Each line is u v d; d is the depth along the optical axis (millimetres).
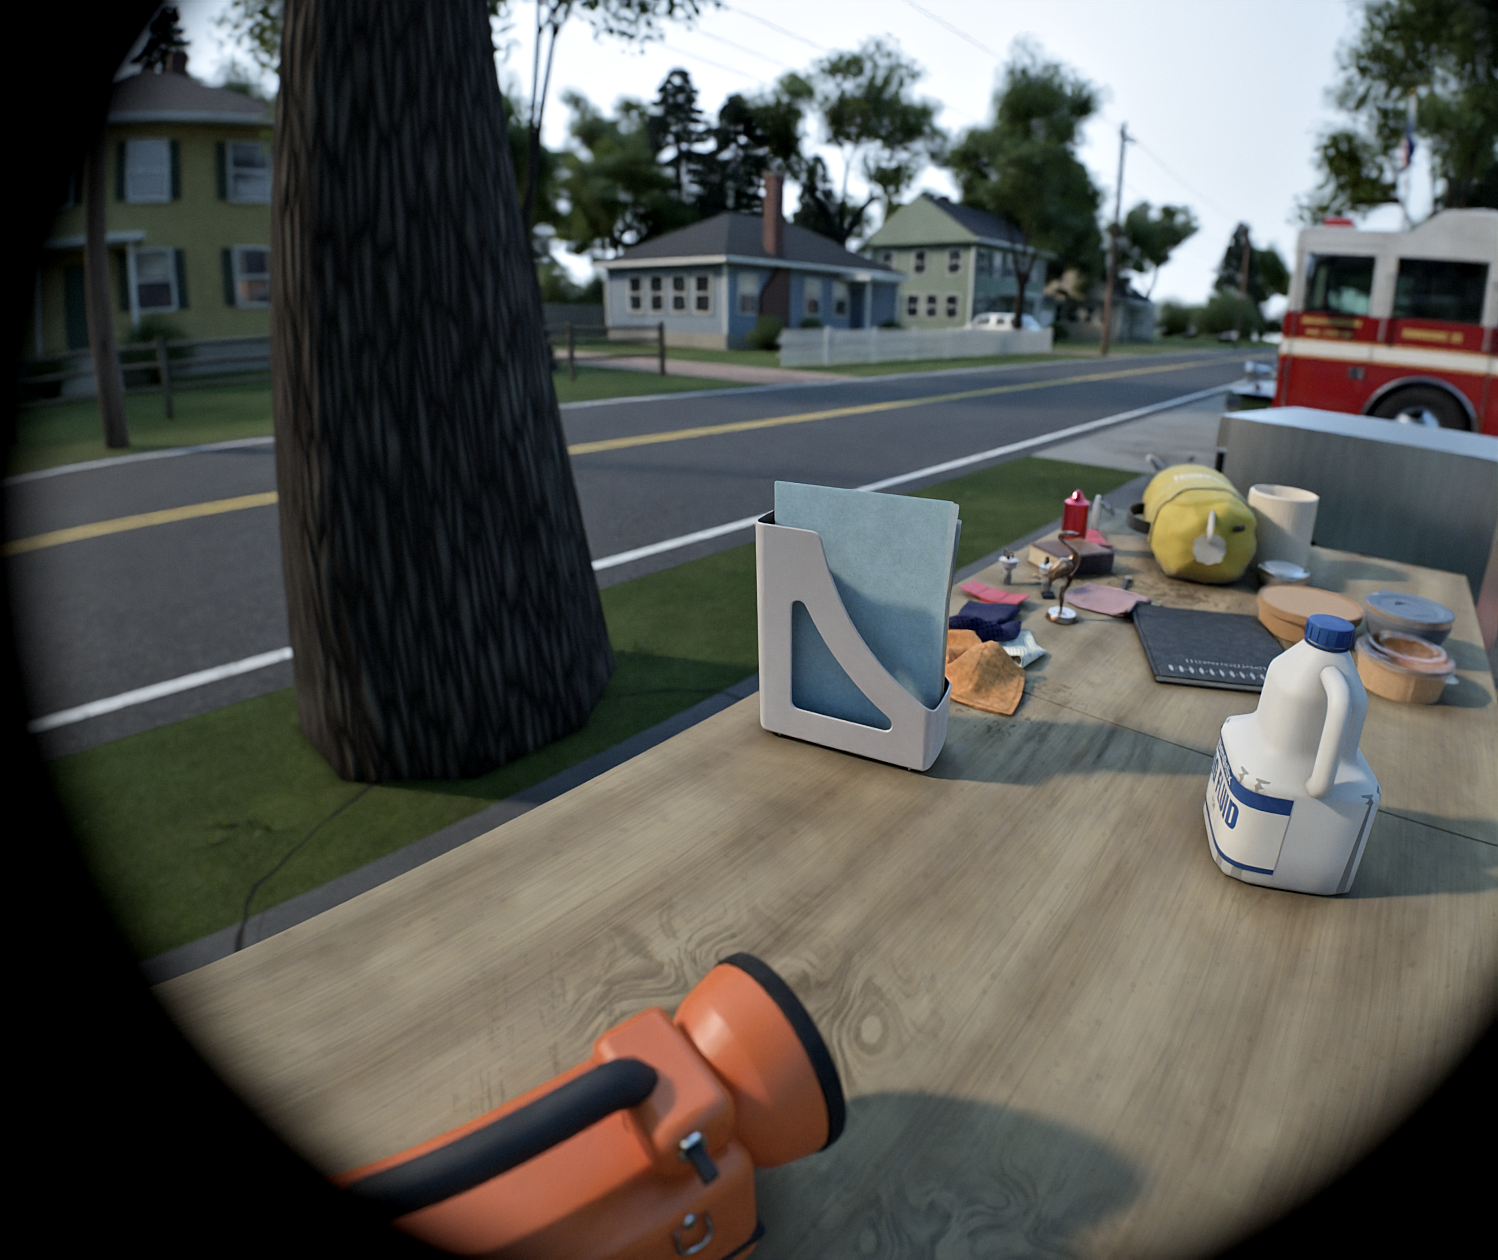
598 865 716
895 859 741
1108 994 577
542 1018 541
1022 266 34235
